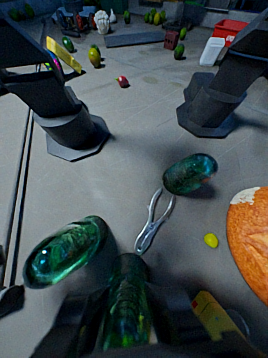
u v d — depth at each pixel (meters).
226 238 0.186
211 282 0.161
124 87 0.394
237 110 0.334
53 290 0.159
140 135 0.291
